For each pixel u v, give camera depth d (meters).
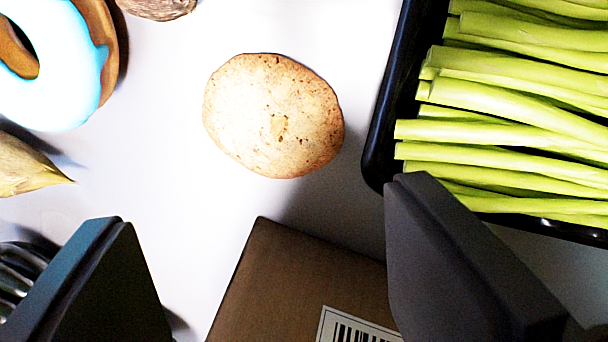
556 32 0.103
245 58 0.156
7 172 0.213
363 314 0.210
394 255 0.068
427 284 0.051
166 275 0.325
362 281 0.223
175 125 0.198
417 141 0.161
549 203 0.149
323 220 0.223
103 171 0.241
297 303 0.203
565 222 0.165
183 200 0.243
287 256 0.220
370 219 0.213
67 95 0.151
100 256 0.055
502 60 0.113
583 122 0.122
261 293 0.201
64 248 0.056
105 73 0.158
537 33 0.104
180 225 0.264
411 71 0.147
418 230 0.052
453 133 0.140
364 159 0.162
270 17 0.145
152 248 0.297
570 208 0.148
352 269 0.227
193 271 0.308
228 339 0.182
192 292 0.337
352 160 0.186
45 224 0.318
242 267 0.208
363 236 0.225
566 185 0.150
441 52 0.116
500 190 0.161
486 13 0.109
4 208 0.323
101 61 0.150
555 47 0.107
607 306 0.218
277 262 0.216
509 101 0.125
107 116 0.205
